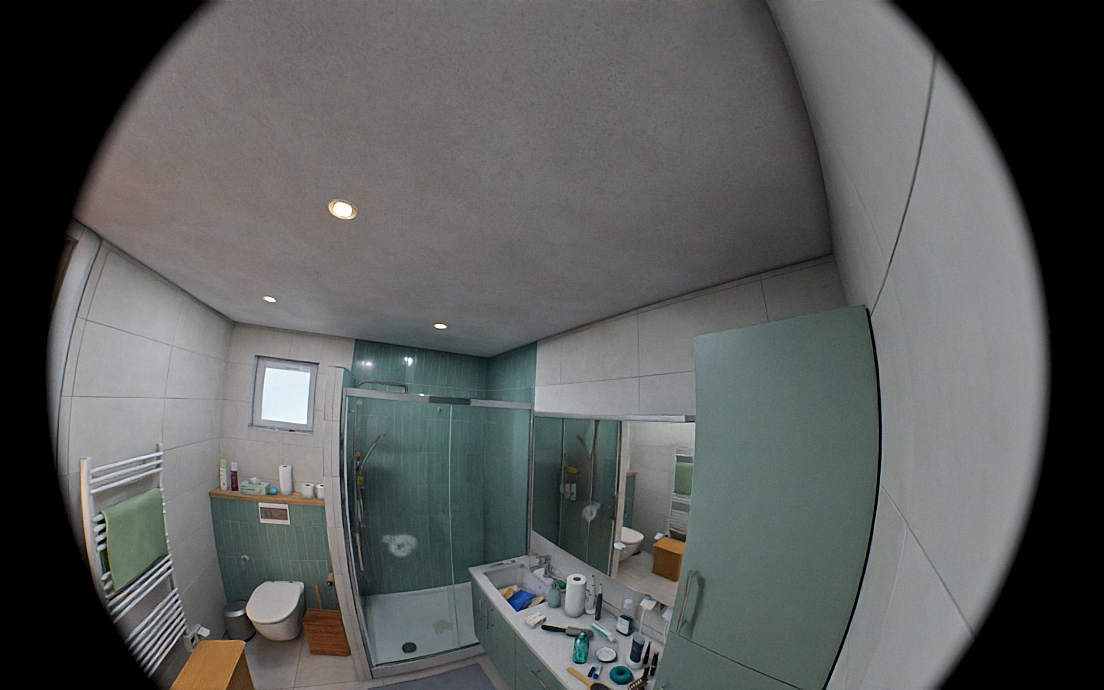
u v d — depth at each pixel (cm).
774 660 29.4
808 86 17.1
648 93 29.7
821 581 29.0
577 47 23.5
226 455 124.2
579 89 30.7
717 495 52.5
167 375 69.4
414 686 99.8
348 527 115.5
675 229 66.0
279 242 62.1
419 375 232.2
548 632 96.8
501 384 242.9
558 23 20.1
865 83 7.2
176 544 60.6
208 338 105.2
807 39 10.2
